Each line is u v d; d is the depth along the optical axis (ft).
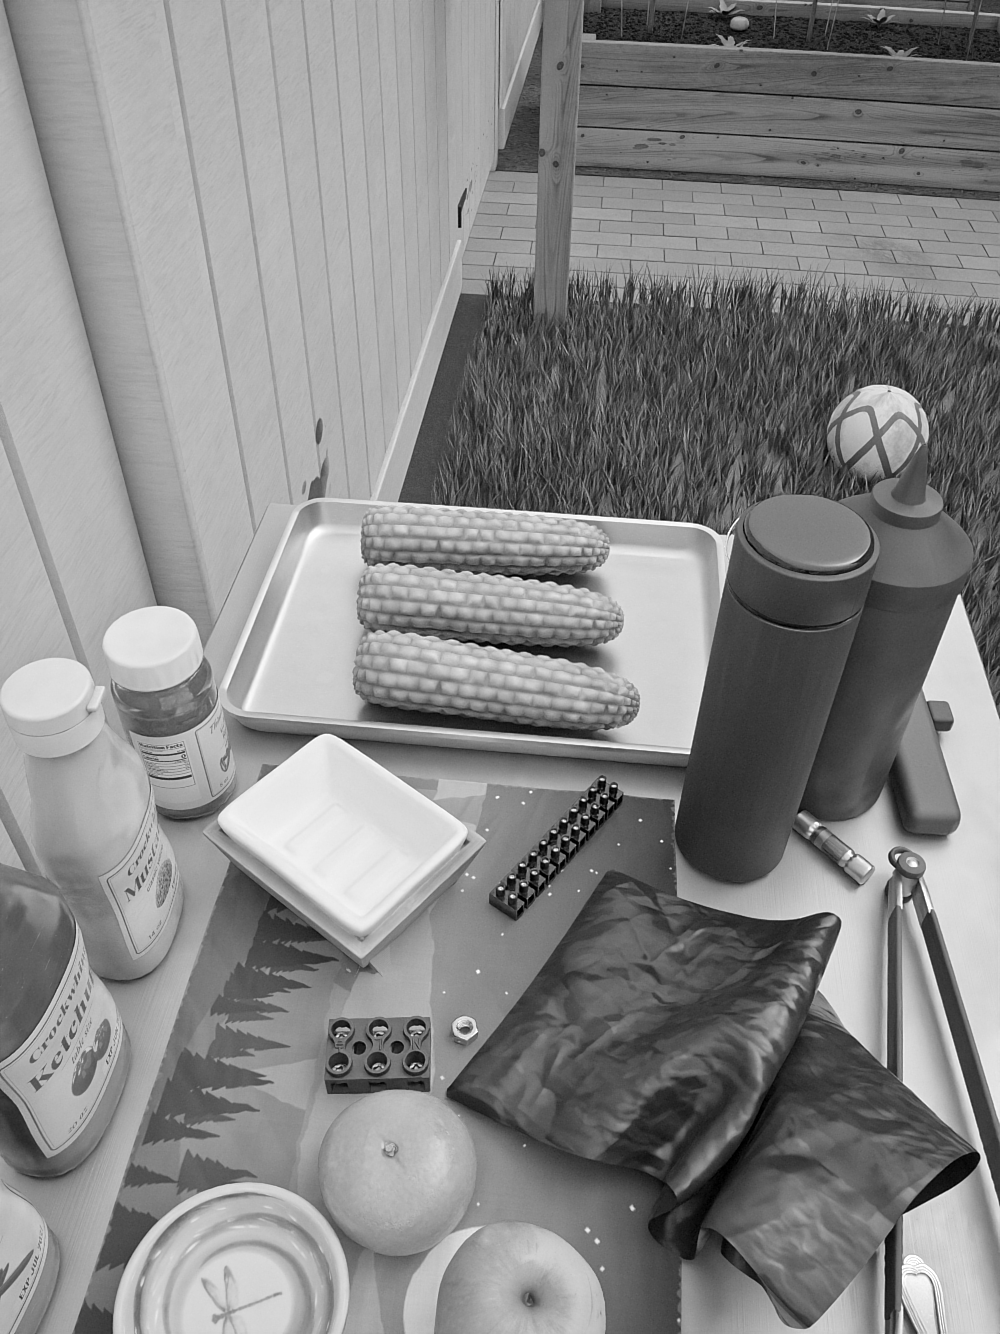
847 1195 1.381
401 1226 1.469
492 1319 1.293
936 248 11.316
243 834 1.897
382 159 6.235
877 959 1.926
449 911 1.986
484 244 11.162
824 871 2.064
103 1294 1.509
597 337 9.313
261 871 1.892
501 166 12.849
